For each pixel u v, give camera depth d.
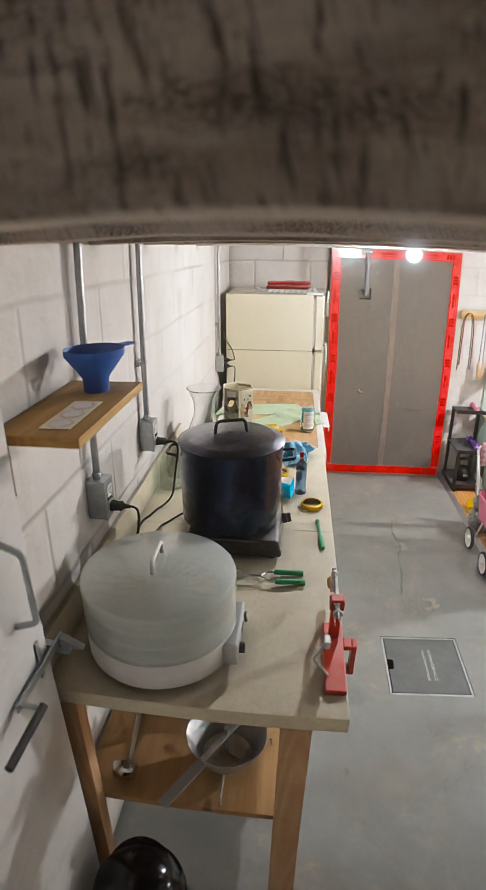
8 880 0.749
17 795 0.775
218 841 1.440
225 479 1.323
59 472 1.085
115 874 1.014
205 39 0.240
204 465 1.328
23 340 0.907
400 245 1.491
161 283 1.847
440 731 1.790
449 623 2.364
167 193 0.272
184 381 2.325
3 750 0.736
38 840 0.846
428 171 0.247
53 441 0.787
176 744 1.310
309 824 1.484
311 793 1.585
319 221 0.677
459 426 3.871
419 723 1.832
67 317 1.087
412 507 3.487
